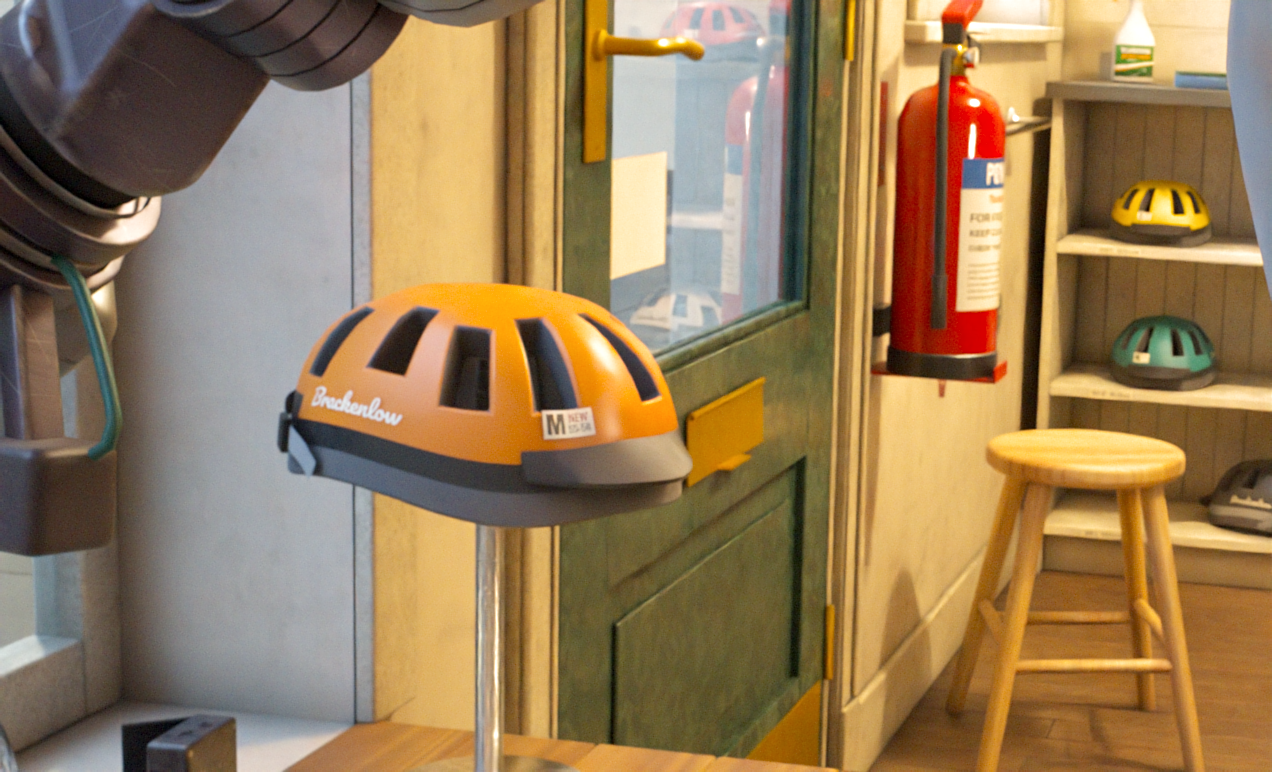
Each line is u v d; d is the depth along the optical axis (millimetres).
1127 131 4386
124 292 1499
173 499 1519
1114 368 4230
